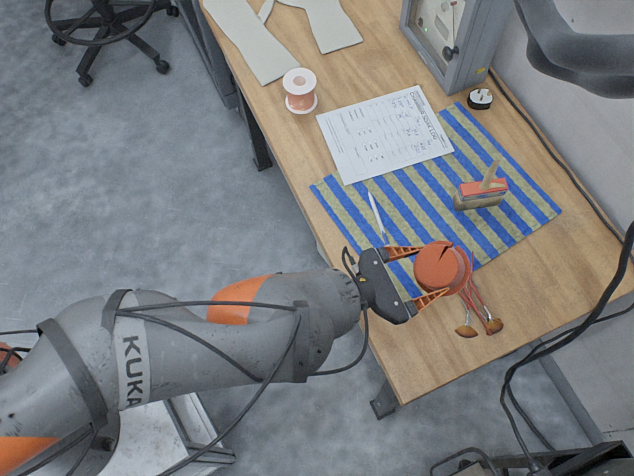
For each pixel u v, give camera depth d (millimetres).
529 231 1178
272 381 646
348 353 1905
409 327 1099
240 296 682
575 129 1223
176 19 2595
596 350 1515
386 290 801
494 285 1132
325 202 1220
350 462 1757
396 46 1413
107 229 2132
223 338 608
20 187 2223
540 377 1854
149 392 594
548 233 1179
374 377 1868
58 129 2341
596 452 841
